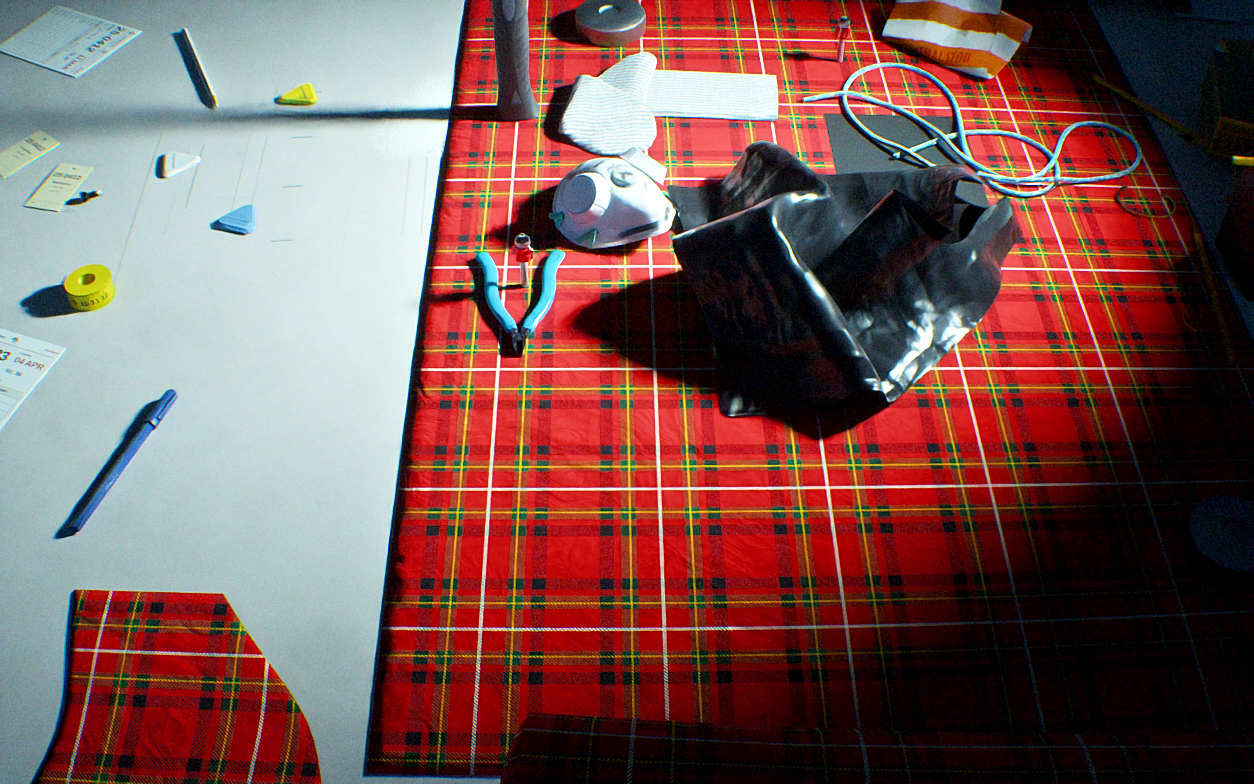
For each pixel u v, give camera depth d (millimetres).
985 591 957
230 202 1265
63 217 1254
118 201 1269
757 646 927
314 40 1462
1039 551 981
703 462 1042
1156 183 1289
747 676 911
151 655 918
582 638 932
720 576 968
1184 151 1331
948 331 1134
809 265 1160
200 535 993
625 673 913
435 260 1202
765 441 1056
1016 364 1114
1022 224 1241
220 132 1344
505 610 948
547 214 1246
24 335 1142
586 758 719
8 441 1056
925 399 1087
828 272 1127
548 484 1027
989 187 1248
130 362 1118
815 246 1155
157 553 981
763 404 1079
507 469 1037
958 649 923
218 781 852
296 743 873
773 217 1090
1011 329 1143
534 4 1506
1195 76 1431
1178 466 1036
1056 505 1011
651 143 1316
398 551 983
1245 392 1092
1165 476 1029
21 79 1427
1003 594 955
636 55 1390
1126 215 1253
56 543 986
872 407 1081
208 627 935
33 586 958
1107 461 1041
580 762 716
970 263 1150
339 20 1490
